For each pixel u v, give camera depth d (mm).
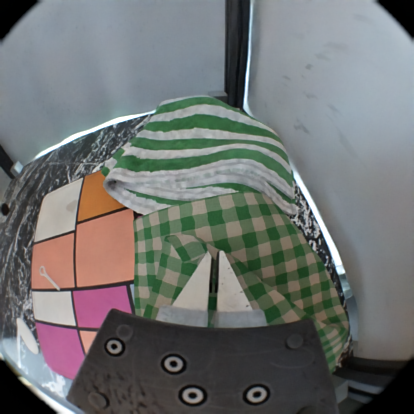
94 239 176
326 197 172
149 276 146
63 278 141
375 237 99
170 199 173
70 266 152
